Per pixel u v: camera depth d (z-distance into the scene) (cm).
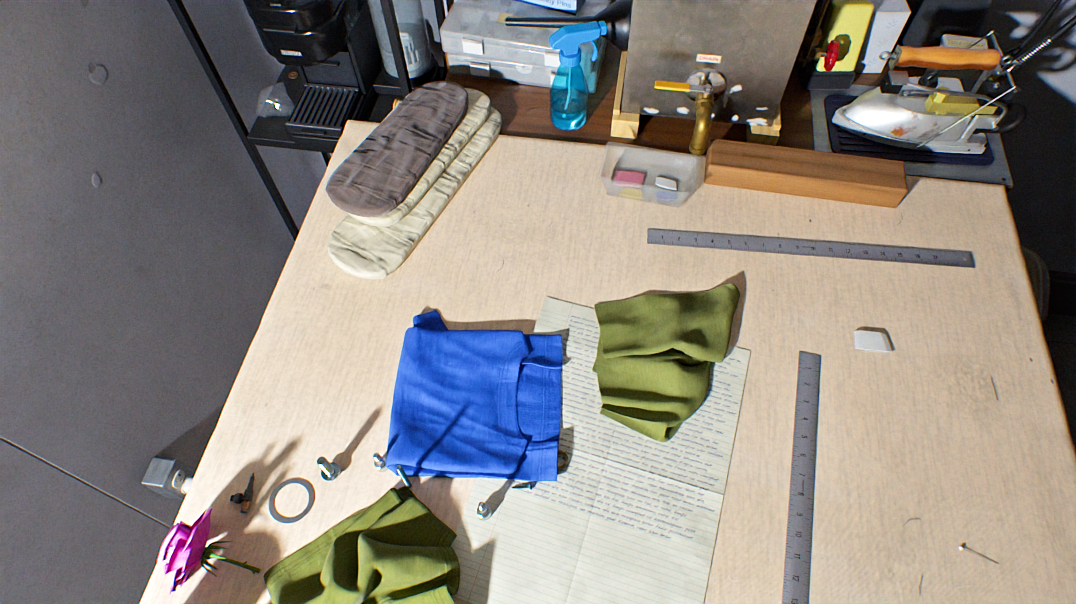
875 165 106.8
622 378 92.6
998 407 89.9
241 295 158.6
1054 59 133.8
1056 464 85.7
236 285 155.9
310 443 89.0
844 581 78.9
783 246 104.1
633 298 99.3
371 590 78.0
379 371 94.4
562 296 100.3
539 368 93.8
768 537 81.6
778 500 83.9
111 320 117.8
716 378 92.7
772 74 105.0
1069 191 161.0
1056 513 82.5
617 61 128.8
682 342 92.0
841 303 98.8
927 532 81.6
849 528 82.0
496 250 104.9
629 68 108.2
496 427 89.0
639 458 87.0
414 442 86.6
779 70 104.2
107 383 118.7
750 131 114.2
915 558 80.1
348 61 137.4
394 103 143.1
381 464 85.6
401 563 76.3
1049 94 140.4
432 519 82.3
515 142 117.0
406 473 85.9
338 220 108.7
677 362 92.5
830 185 106.0
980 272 101.1
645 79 109.5
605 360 94.1
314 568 80.4
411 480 86.2
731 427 88.9
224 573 80.7
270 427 90.3
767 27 98.5
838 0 113.5
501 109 122.5
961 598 77.7
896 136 113.8
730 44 101.8
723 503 83.9
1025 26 129.1
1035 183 160.6
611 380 92.6
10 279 96.9
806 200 109.1
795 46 100.4
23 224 97.9
